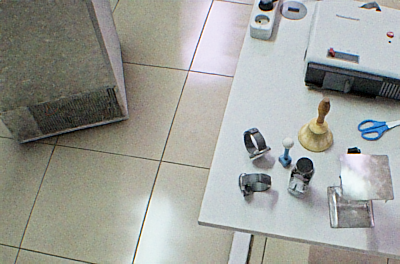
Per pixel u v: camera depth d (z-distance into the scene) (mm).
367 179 980
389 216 1124
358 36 1184
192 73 2118
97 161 1932
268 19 1266
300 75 1243
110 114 1930
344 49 1164
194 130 2016
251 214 1098
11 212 1824
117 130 1989
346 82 1163
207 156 1978
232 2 2293
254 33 1260
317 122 1111
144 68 2110
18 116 1752
